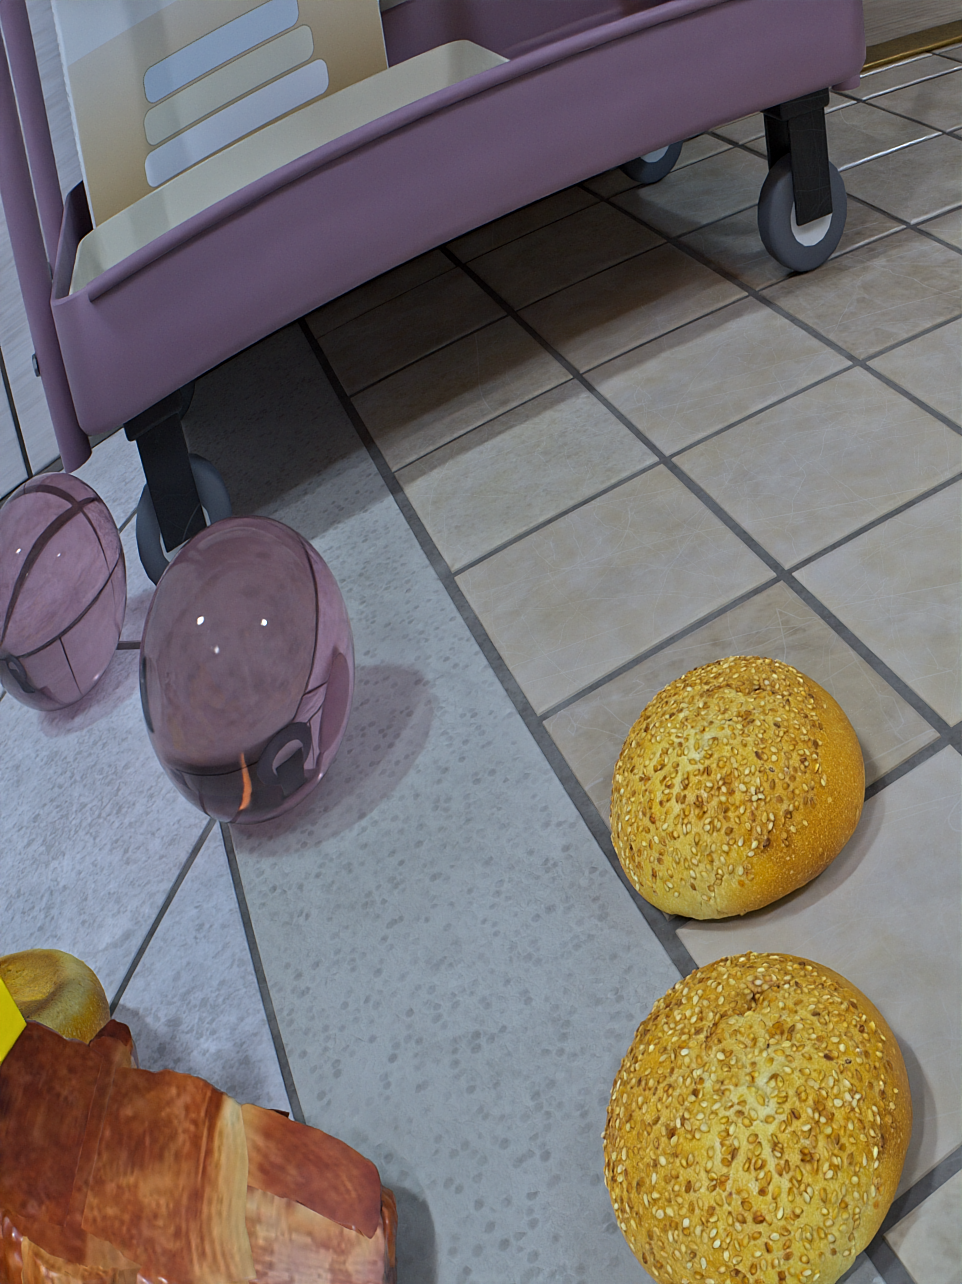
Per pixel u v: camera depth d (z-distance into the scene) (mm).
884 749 393
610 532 491
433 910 359
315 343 677
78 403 412
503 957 346
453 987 339
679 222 722
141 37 476
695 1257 257
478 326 652
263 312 449
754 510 492
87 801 408
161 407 448
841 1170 263
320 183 444
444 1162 301
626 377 584
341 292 470
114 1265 215
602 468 526
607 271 681
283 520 531
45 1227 209
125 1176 232
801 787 341
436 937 352
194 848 388
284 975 345
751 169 776
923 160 759
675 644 437
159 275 411
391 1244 266
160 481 460
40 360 417
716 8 527
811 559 468
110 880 378
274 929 358
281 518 533
